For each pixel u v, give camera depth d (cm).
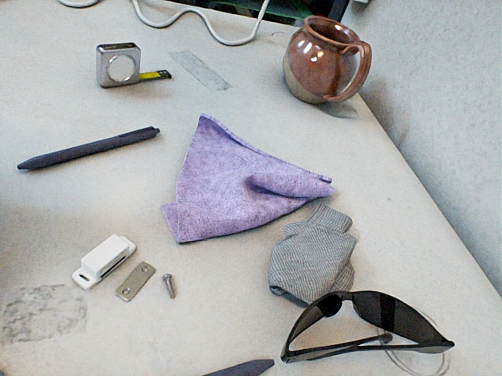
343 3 72.0
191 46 59.8
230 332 29.3
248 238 36.2
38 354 24.6
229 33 67.3
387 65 61.2
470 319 37.1
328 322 32.4
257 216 35.2
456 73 48.7
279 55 66.9
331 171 47.5
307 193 39.3
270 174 38.1
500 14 43.3
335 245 34.8
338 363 30.0
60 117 40.4
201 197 37.0
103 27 56.1
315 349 26.1
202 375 25.8
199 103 49.6
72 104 42.4
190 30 63.7
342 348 27.2
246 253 34.9
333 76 52.4
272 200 38.5
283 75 61.9
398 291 37.0
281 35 73.5
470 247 46.1
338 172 47.7
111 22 57.9
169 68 53.4
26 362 24.1
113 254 29.2
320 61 51.4
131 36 56.6
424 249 42.3
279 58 66.0
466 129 47.1
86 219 32.6
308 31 51.3
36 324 25.8
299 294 31.4
